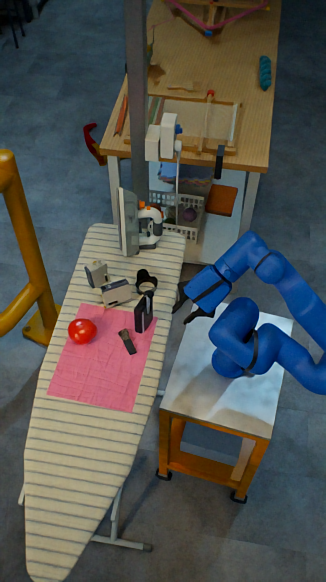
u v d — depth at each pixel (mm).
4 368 2598
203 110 2292
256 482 2282
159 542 2143
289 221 3172
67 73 4066
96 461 1439
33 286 2383
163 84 2456
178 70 2522
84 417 1513
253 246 1372
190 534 2161
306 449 2366
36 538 1327
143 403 1538
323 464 2328
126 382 1575
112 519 1388
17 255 3014
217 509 2217
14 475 2297
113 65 4130
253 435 1650
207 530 2170
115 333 1674
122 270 1822
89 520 1352
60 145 3573
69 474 1419
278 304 2822
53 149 3549
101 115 3764
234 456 2019
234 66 2543
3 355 2640
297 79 4026
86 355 1628
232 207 2943
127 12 1365
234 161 2147
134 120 1624
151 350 1640
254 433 1645
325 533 2164
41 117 3749
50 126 3691
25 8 4406
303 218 3187
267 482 2282
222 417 1675
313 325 1396
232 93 2416
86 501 1379
